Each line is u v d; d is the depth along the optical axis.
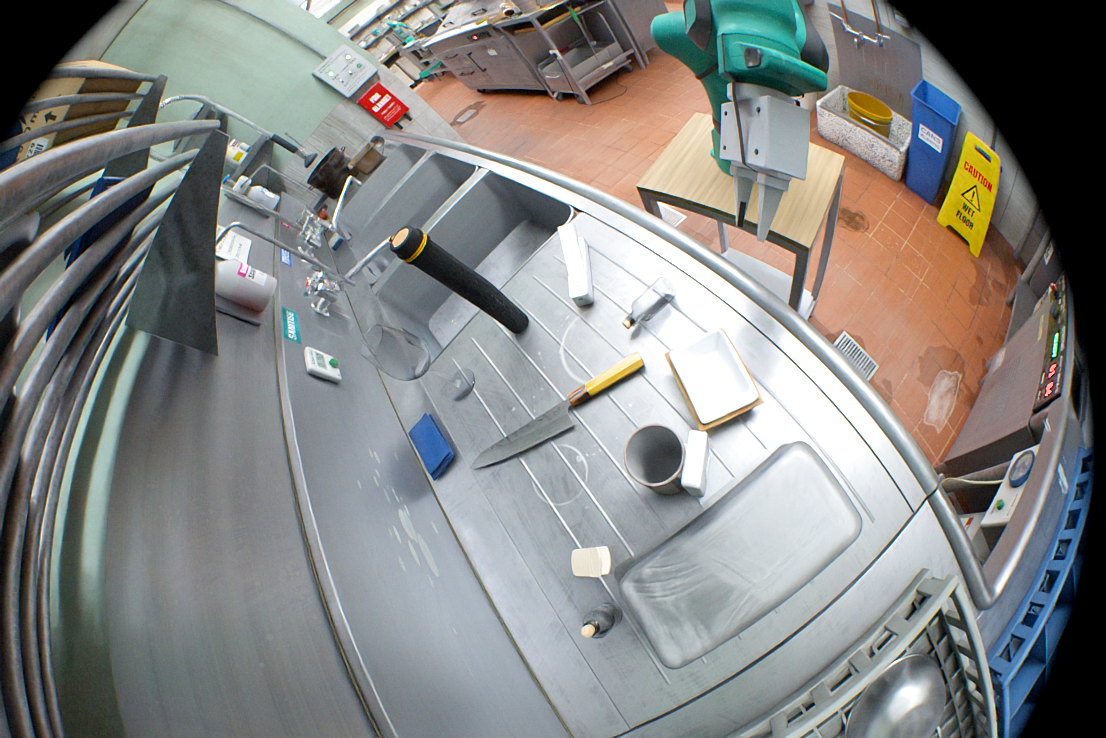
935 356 0.651
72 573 0.150
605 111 1.748
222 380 0.485
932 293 0.636
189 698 0.187
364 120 1.458
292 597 0.362
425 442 0.705
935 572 0.213
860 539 0.303
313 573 0.406
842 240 0.913
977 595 0.141
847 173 0.847
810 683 0.287
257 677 0.260
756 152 0.191
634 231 0.560
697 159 0.584
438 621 0.470
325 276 0.877
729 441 0.433
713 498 0.432
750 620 0.299
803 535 0.285
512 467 0.618
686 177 0.597
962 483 0.402
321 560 0.406
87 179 0.288
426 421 0.719
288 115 1.193
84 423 0.229
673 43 0.291
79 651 0.117
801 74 0.097
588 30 1.485
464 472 0.668
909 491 0.263
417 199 1.199
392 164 1.361
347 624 0.362
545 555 0.554
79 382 0.185
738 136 0.215
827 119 0.753
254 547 0.365
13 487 0.070
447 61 2.228
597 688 0.456
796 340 0.388
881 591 0.266
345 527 0.468
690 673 0.394
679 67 1.449
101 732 0.088
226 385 0.487
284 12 0.591
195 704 0.188
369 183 1.387
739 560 0.320
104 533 0.205
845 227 0.896
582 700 0.463
